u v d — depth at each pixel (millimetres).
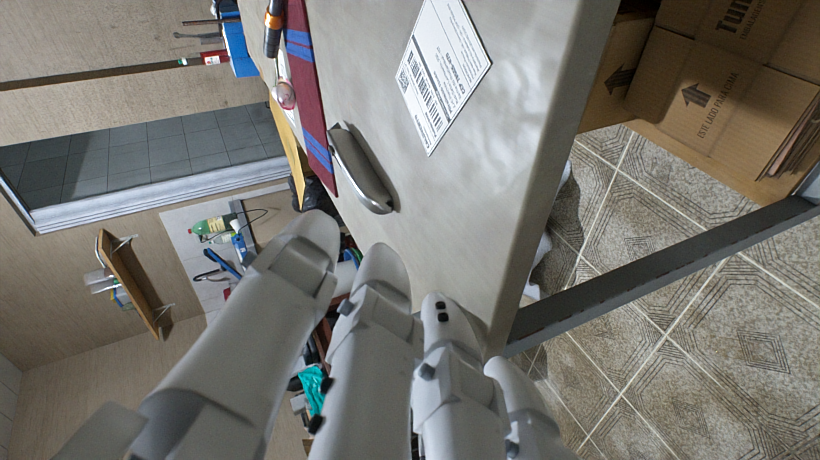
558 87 201
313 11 525
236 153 3648
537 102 215
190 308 3461
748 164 629
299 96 723
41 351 3095
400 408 62
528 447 79
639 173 1093
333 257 87
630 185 1128
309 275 74
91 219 2671
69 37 2163
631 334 1268
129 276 2981
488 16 231
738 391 1013
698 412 1131
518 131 234
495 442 70
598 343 1410
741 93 612
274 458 2748
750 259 907
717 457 1116
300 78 677
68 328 3075
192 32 2384
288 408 2991
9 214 2438
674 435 1226
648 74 730
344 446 51
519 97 226
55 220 2580
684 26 656
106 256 2643
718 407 1073
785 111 571
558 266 1487
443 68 285
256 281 64
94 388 3057
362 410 57
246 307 58
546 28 196
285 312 62
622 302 533
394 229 474
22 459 2700
